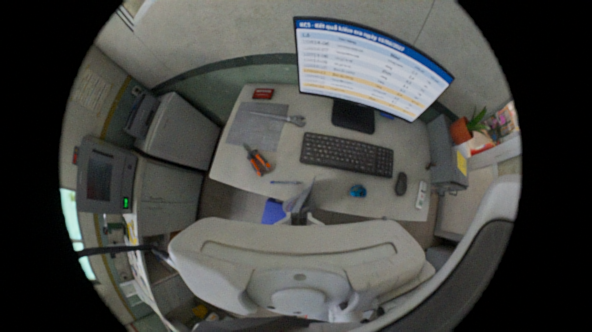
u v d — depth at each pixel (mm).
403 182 440
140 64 339
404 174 457
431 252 718
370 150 501
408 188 462
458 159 298
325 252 73
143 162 569
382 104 399
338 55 283
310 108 599
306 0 193
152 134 632
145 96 518
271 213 810
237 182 565
